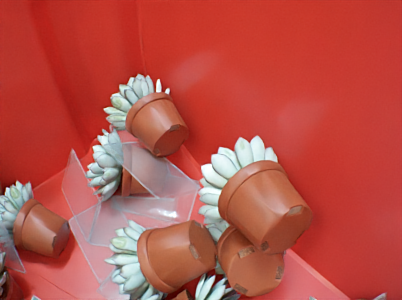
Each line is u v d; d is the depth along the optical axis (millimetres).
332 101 207
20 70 287
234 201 227
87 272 313
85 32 330
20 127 323
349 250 257
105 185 346
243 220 220
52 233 294
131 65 373
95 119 417
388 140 184
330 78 199
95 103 402
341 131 212
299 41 204
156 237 262
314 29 189
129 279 247
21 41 269
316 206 267
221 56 273
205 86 314
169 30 320
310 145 242
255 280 238
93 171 325
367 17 155
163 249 251
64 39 321
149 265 250
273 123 263
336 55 186
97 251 329
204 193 257
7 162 333
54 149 375
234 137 314
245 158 241
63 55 332
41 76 310
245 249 237
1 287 235
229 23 245
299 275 309
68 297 293
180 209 364
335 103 205
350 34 171
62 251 328
